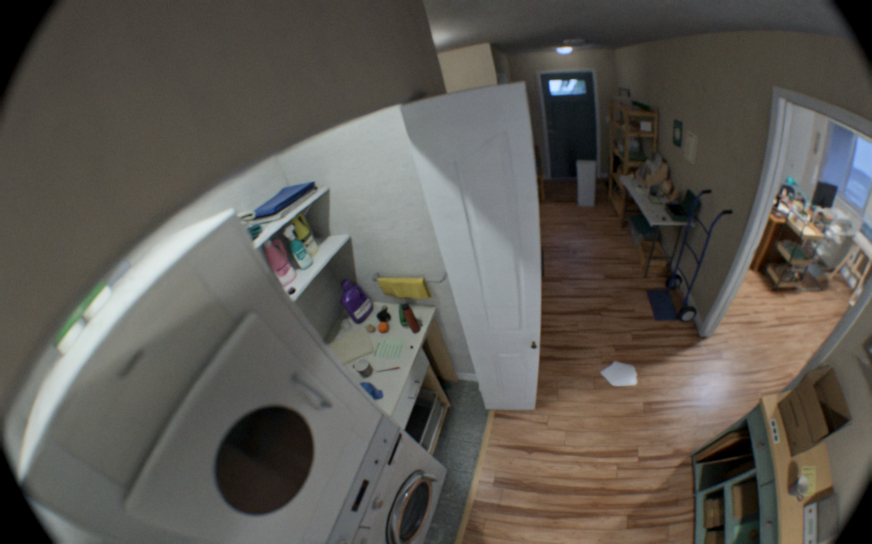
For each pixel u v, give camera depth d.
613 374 1.797
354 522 0.669
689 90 1.498
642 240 2.825
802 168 1.760
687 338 1.792
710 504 0.717
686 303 1.855
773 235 1.630
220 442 0.333
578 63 3.435
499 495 1.381
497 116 0.692
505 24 1.362
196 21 0.151
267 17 0.243
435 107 0.705
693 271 1.964
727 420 1.135
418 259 1.451
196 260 0.359
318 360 0.647
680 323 1.929
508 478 1.461
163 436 0.241
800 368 0.975
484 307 1.190
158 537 0.151
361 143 1.095
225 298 0.416
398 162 1.115
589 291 2.570
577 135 4.276
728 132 1.145
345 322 1.666
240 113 0.255
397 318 1.636
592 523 1.056
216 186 0.255
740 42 0.650
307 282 1.181
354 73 0.457
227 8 0.180
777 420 0.490
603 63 3.278
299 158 1.226
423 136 0.768
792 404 0.439
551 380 1.963
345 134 1.083
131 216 0.150
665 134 2.229
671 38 1.434
